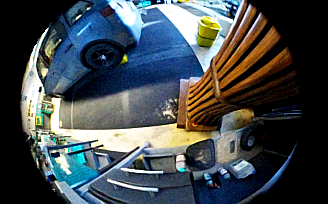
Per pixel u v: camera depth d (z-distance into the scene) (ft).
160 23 4.212
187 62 3.172
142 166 2.715
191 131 2.709
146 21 4.656
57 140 3.522
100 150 2.383
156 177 0.722
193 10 4.543
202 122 2.010
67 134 3.948
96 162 2.197
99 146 2.850
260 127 1.471
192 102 1.910
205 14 4.097
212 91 0.868
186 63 3.170
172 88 3.068
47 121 5.121
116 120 3.216
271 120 1.228
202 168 1.795
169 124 2.874
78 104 3.982
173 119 2.868
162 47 3.544
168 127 2.861
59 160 0.584
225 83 0.576
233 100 0.618
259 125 1.628
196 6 5.031
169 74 3.190
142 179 0.682
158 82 3.199
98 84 3.819
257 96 0.361
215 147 1.890
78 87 4.342
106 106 3.431
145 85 3.266
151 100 3.112
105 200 0.262
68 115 4.172
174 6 5.429
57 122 4.834
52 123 5.556
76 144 1.911
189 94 2.095
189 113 2.015
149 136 2.905
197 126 2.090
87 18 0.707
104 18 1.045
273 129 1.065
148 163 2.096
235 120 2.457
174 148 2.093
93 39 1.617
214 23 2.100
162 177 0.713
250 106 0.605
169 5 5.803
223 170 1.475
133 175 0.762
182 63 3.197
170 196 0.382
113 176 0.674
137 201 0.313
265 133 1.320
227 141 1.824
